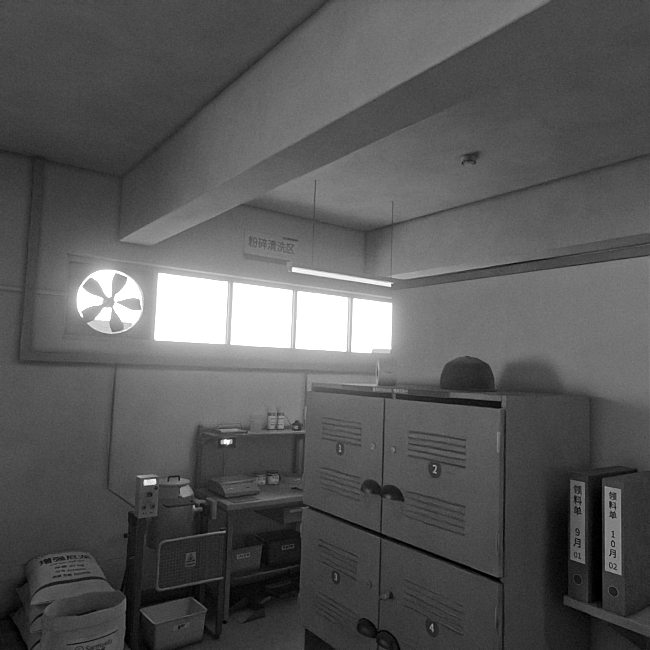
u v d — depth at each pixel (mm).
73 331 4223
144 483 3552
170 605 3915
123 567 4225
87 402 4125
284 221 5205
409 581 1632
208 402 4684
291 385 5172
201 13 2284
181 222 3668
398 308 2388
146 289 4563
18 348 3877
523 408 1482
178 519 3851
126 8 2269
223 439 4612
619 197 3686
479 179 4115
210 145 3004
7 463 3808
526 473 1477
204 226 4732
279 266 5151
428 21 1720
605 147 3468
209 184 2976
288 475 5070
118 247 4306
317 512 2027
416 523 1630
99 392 4178
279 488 4687
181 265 4597
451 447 1547
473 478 1479
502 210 4429
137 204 3975
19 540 3830
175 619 3658
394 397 1803
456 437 1532
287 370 5153
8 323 3848
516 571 1435
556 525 1547
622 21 1451
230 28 2379
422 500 1618
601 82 2709
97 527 4129
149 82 2860
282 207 5010
